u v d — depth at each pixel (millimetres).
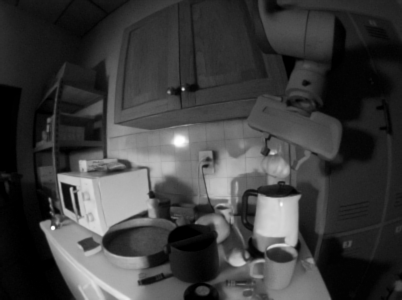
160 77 556
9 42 531
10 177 427
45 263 819
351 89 306
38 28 799
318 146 217
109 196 547
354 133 310
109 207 537
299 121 247
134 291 247
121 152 1007
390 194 244
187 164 828
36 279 407
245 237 494
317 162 400
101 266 317
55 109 667
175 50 530
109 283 257
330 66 183
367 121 289
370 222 270
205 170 756
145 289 260
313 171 433
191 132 820
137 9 1034
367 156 291
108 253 336
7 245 316
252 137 711
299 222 549
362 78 286
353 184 309
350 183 313
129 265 327
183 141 836
